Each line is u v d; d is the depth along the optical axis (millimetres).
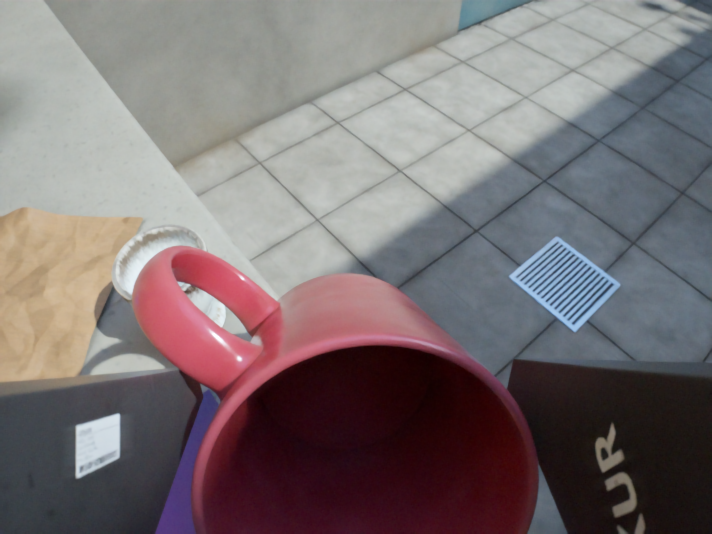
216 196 1281
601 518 73
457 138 1410
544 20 1889
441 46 1751
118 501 75
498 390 98
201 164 1364
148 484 87
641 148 1377
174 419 102
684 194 1258
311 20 1332
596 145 1385
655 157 1351
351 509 153
